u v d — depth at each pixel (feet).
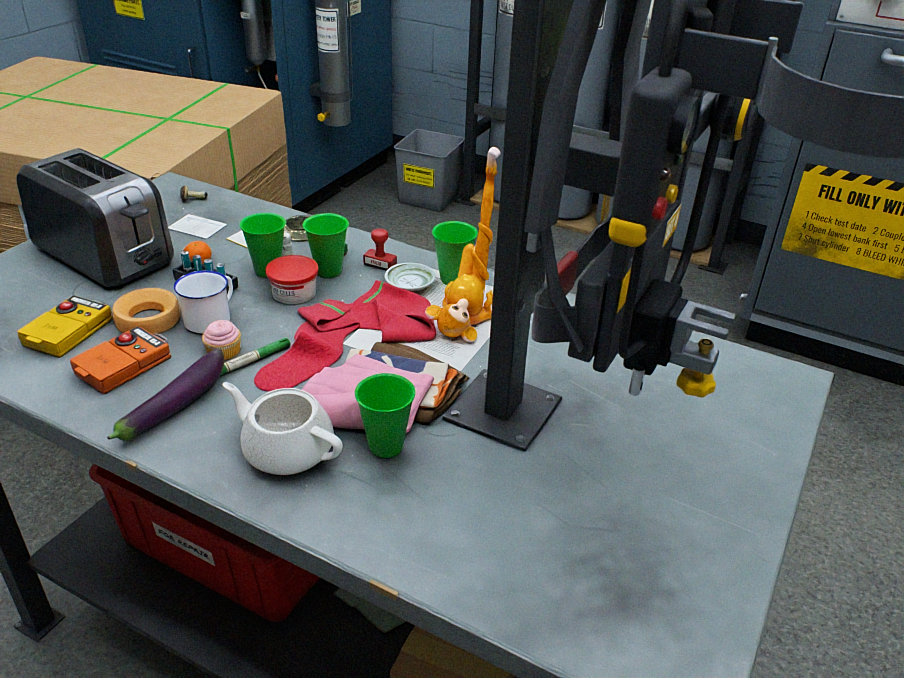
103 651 6.155
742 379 4.479
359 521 3.575
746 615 3.245
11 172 6.901
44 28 11.550
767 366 4.583
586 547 3.497
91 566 5.900
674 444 4.039
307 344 4.480
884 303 8.593
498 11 10.909
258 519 3.566
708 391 3.514
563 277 3.554
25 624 6.275
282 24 10.181
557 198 3.025
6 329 4.640
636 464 3.916
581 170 3.231
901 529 7.388
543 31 2.958
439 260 5.067
